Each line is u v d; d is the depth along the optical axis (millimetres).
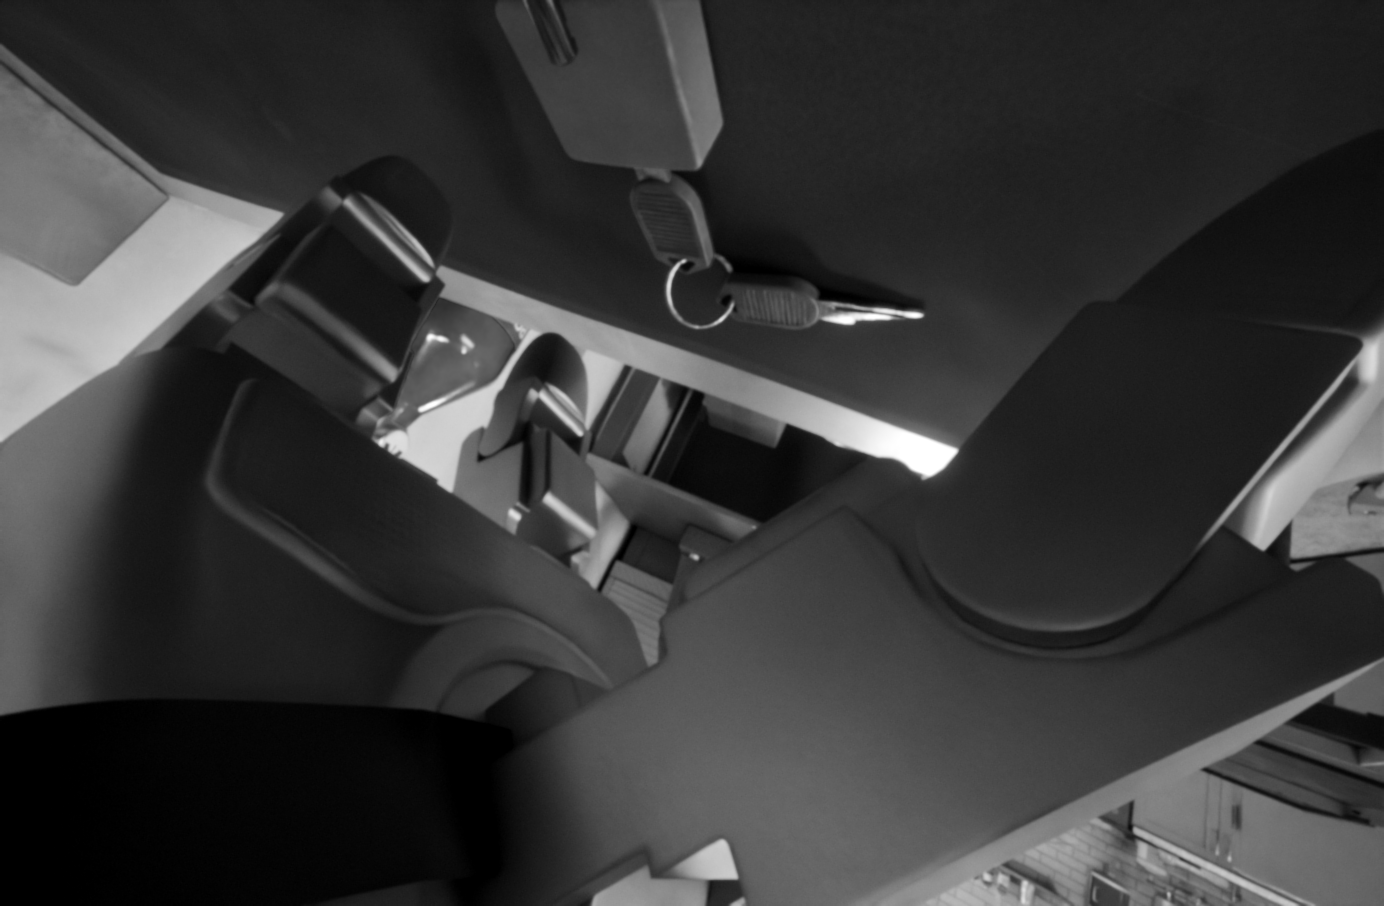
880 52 75
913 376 137
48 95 216
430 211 118
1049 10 64
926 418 153
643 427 1203
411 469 68
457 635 51
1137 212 79
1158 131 70
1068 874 4296
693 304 150
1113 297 93
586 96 86
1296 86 62
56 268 237
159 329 78
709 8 79
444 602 53
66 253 238
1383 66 58
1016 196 84
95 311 272
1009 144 78
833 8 73
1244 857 1447
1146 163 73
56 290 258
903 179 90
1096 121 71
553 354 151
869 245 106
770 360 160
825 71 80
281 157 173
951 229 94
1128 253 85
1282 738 721
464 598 57
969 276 102
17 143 216
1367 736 587
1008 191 84
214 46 139
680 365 195
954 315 112
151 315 292
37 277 252
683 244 118
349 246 88
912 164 87
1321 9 56
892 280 111
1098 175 77
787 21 76
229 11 125
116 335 282
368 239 106
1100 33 64
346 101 135
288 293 73
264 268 77
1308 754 764
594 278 159
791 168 98
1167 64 64
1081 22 64
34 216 226
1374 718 590
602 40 76
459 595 57
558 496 115
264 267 78
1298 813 1369
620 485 954
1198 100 66
